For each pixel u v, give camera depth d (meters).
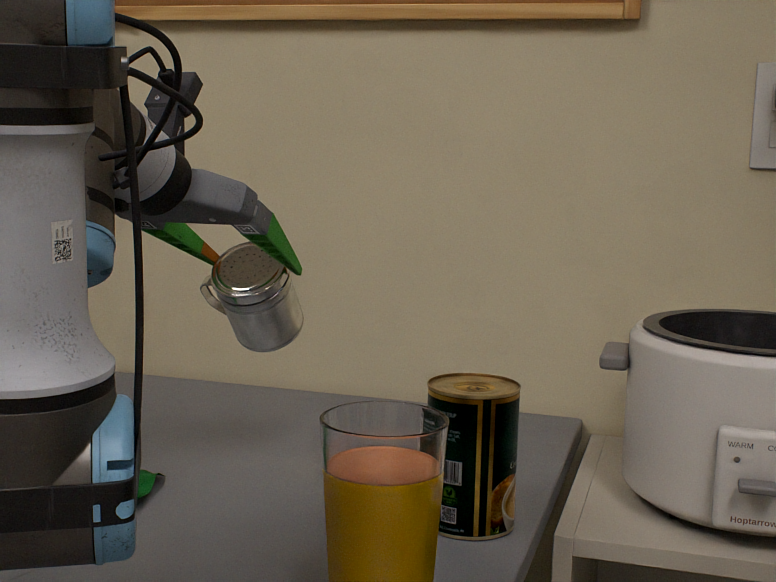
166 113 0.662
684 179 1.190
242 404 1.283
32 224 0.500
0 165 0.490
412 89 1.263
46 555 0.532
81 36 0.482
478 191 1.259
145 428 1.176
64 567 0.813
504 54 1.226
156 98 0.836
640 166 1.202
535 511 0.954
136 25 0.583
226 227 1.360
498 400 0.866
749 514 0.912
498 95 1.235
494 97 1.237
